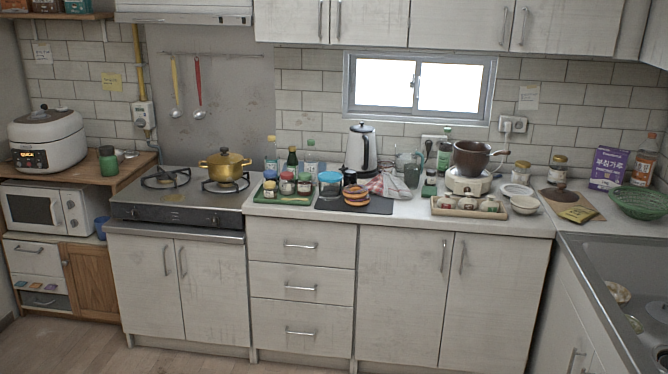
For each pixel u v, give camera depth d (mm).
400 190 2129
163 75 2499
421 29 1955
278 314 2249
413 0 1920
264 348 2334
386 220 1980
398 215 1989
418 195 2174
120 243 2220
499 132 2383
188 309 2308
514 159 2422
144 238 2192
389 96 2495
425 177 2371
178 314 2327
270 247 2122
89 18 2238
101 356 2422
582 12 1855
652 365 1233
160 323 2363
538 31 1900
